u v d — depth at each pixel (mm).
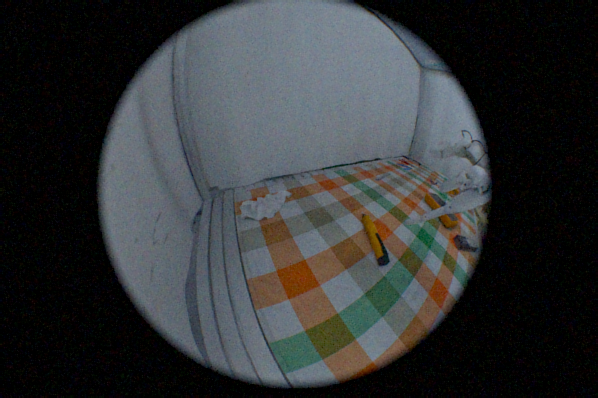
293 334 106
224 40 153
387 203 343
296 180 453
